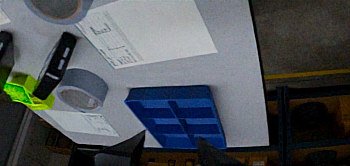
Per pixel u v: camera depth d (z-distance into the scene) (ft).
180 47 1.533
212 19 1.328
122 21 1.424
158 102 2.066
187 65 1.664
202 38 1.447
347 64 5.422
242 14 1.268
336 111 6.157
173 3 1.276
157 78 1.827
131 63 1.725
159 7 1.310
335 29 4.691
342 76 5.799
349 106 5.654
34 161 8.933
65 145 9.806
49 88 1.514
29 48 1.751
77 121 2.683
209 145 0.872
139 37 1.512
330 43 5.027
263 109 1.962
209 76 1.724
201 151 0.903
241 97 1.870
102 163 0.708
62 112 2.562
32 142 8.981
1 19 1.518
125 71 1.814
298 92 6.639
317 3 4.308
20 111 9.291
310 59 5.547
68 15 1.241
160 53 1.602
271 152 5.828
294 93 6.703
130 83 1.928
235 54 1.515
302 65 5.759
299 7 4.482
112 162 0.706
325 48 5.176
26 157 8.603
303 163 6.278
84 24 1.480
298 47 5.322
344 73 5.696
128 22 1.425
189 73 1.729
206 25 1.368
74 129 2.898
